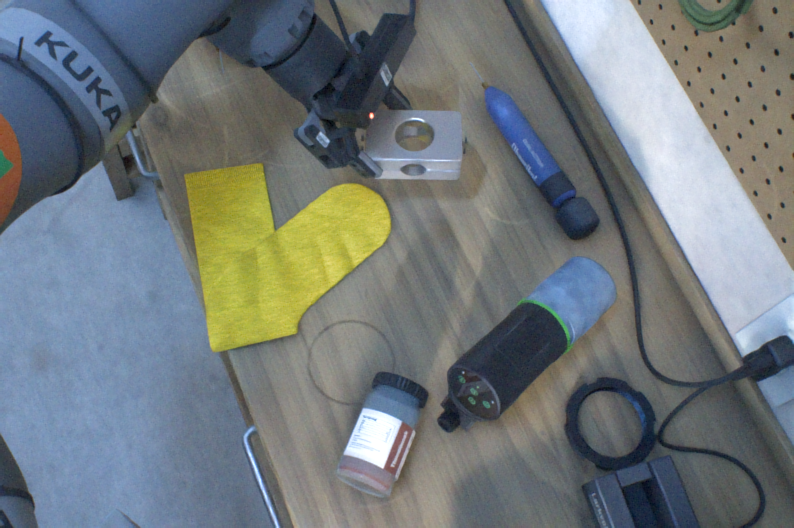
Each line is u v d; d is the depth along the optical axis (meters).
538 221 1.145
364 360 1.067
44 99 0.716
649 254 1.141
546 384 1.073
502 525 1.013
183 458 1.897
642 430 1.058
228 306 1.072
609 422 1.062
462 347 1.081
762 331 1.011
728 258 1.034
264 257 1.097
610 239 1.144
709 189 1.023
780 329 0.980
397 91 1.036
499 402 0.930
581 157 1.182
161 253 2.050
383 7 1.240
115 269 2.029
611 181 1.173
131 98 0.779
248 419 1.774
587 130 1.196
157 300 2.011
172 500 1.866
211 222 1.110
